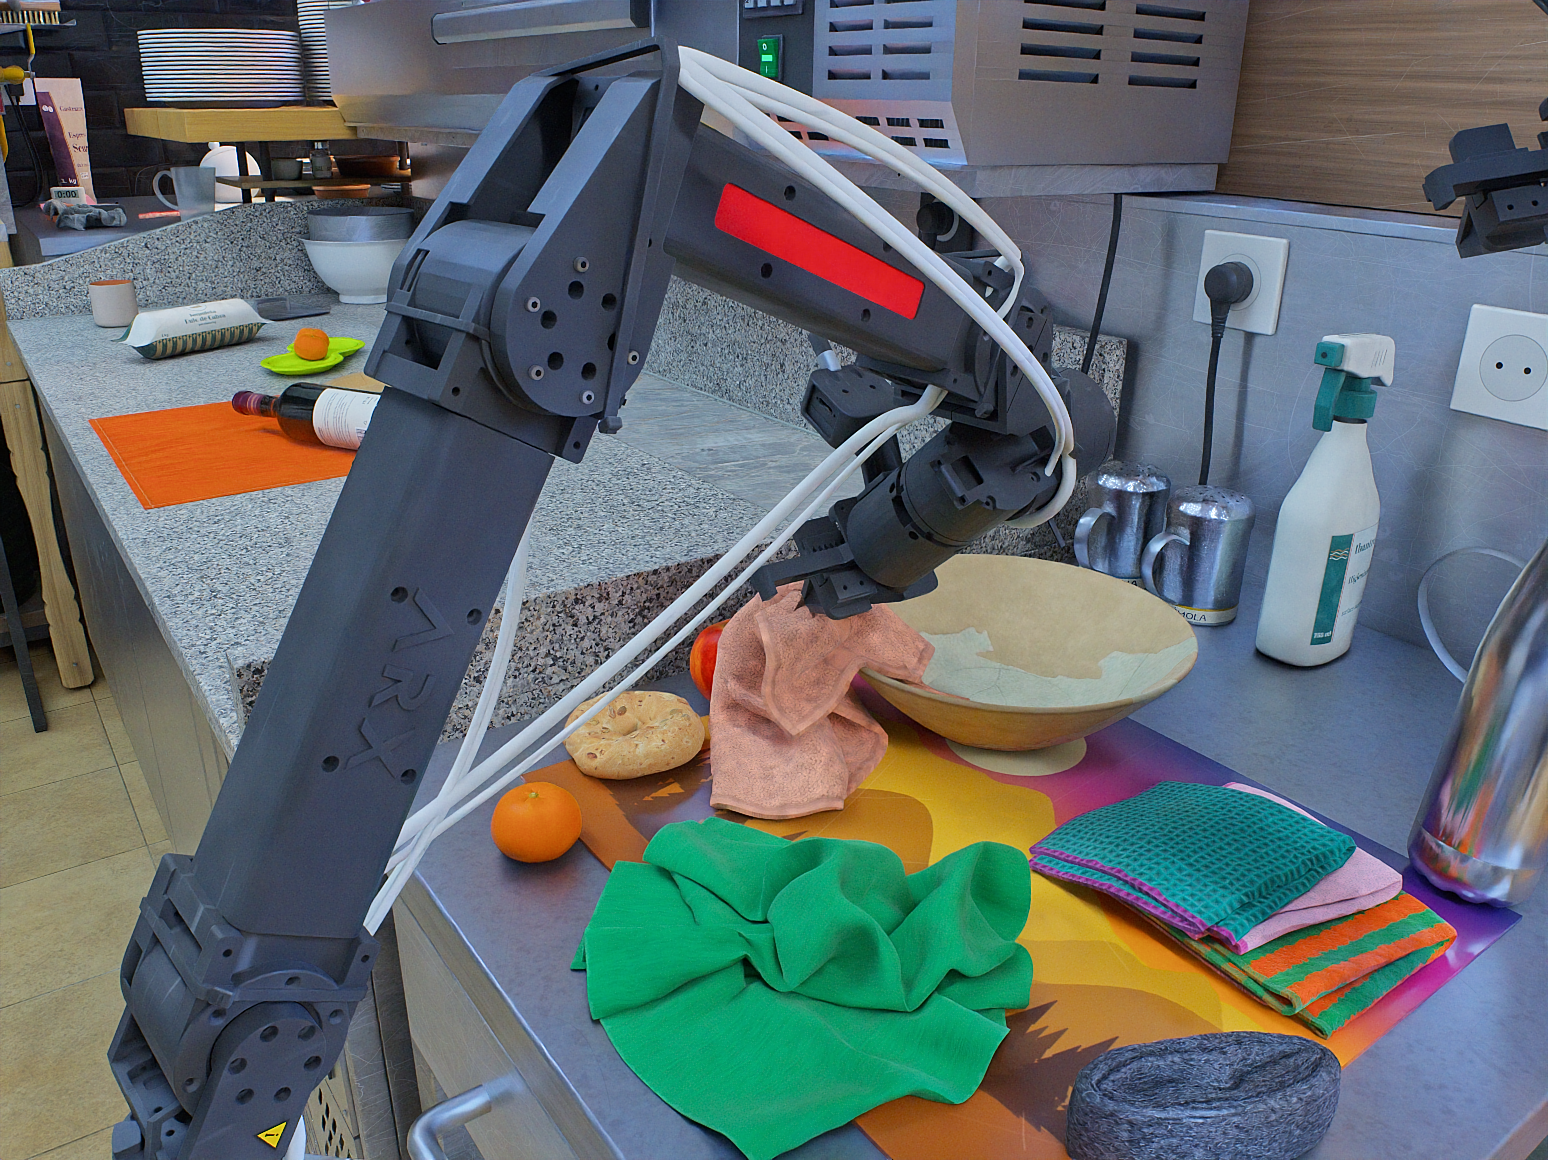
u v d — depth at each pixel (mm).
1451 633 965
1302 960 582
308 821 385
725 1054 545
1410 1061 546
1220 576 991
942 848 699
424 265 400
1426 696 894
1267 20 1095
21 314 2272
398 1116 933
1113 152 1049
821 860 608
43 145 3088
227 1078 376
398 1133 939
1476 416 913
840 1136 505
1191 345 1113
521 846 665
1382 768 795
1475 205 537
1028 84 964
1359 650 970
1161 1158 473
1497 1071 540
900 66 959
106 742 2457
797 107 404
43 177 3098
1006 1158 491
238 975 384
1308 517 895
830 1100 505
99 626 2187
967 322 541
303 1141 417
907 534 627
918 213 1319
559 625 877
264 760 394
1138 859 635
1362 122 1044
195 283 2442
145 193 3268
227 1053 376
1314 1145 492
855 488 1346
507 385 383
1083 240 1190
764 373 1626
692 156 410
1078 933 628
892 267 495
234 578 1072
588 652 900
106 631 2053
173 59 2240
